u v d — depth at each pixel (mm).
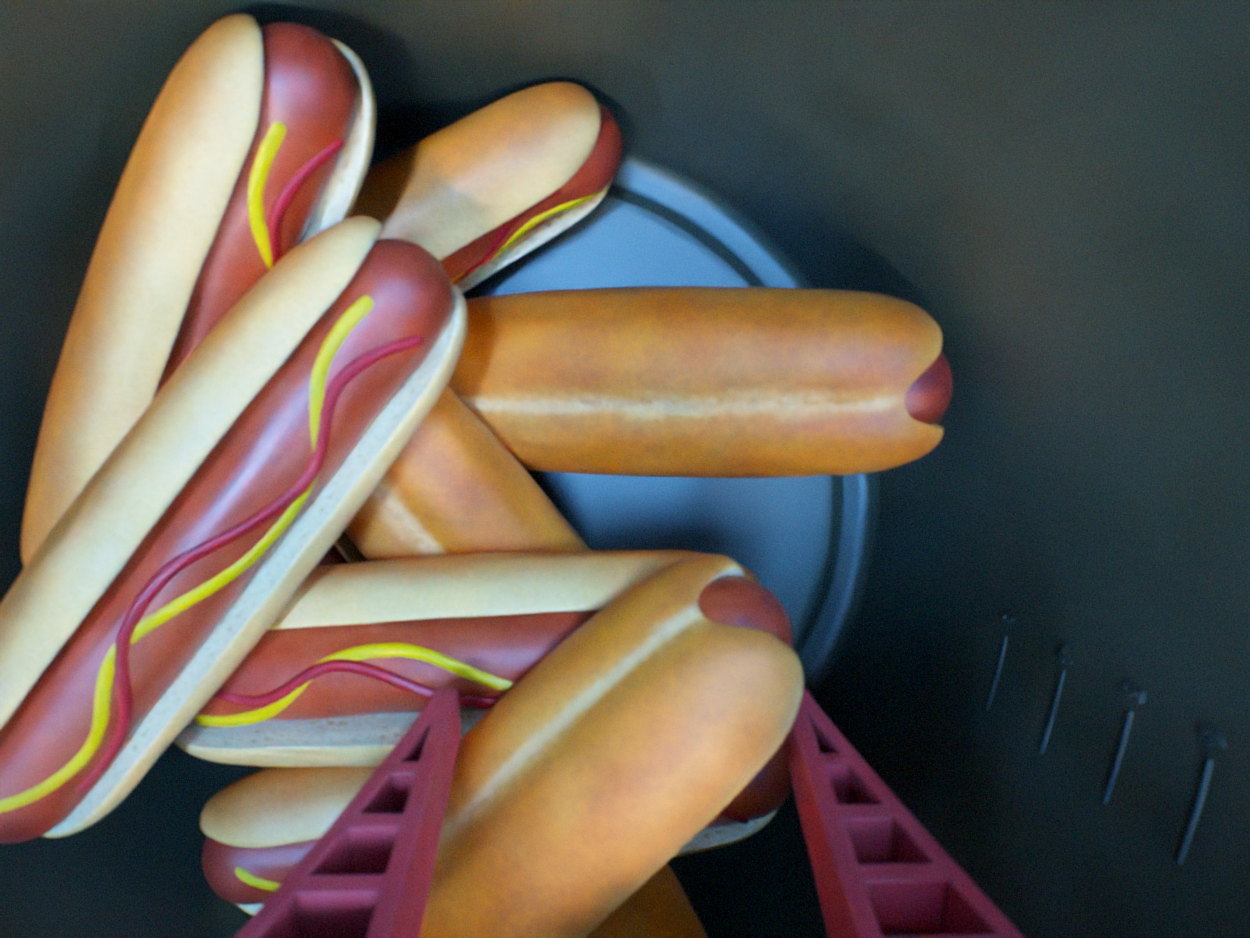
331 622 230
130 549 194
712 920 267
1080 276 179
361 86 205
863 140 209
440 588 229
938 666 260
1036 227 182
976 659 244
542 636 227
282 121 191
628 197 295
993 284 207
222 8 192
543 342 251
